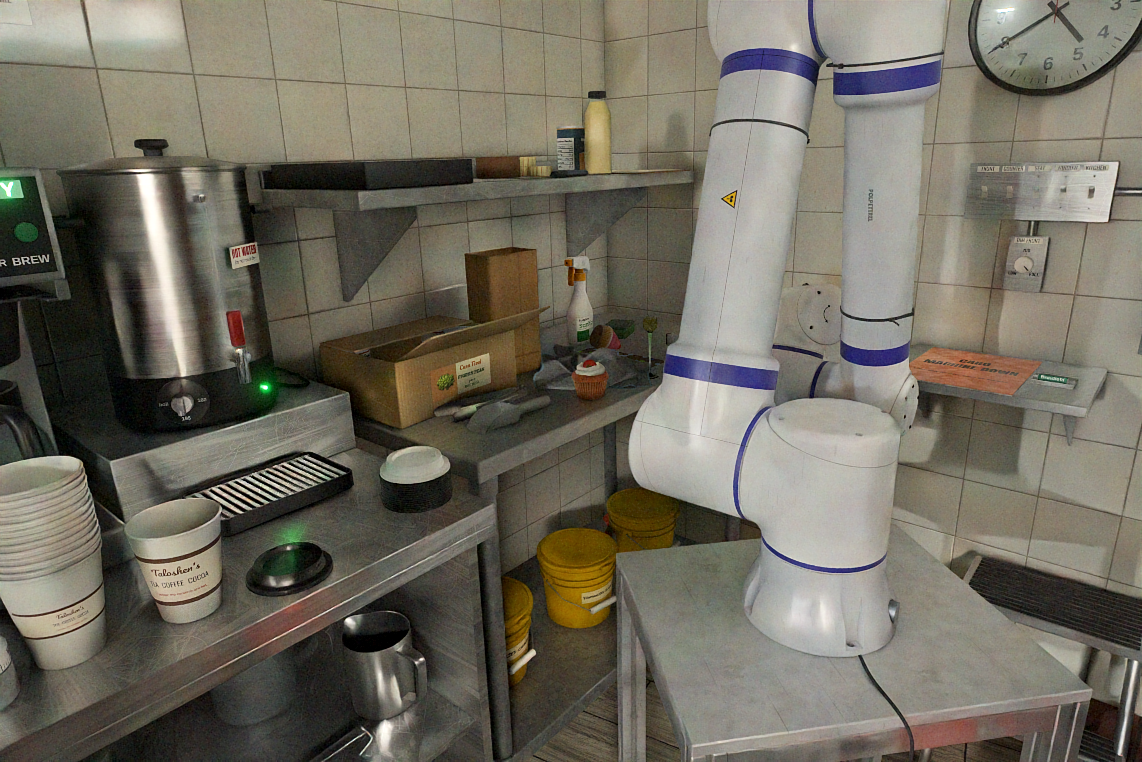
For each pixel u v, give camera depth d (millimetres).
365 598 876
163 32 1224
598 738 1774
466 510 1002
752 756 788
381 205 1222
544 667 1670
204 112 1294
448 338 1261
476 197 1377
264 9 1342
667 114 1989
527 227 1961
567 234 2078
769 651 911
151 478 989
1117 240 1416
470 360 1418
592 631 1791
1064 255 1478
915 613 977
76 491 680
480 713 1150
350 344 1396
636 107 2047
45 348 1175
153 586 752
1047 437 1579
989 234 1556
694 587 1050
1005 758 1682
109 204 937
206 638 746
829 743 799
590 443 2351
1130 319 1433
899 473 1812
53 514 658
